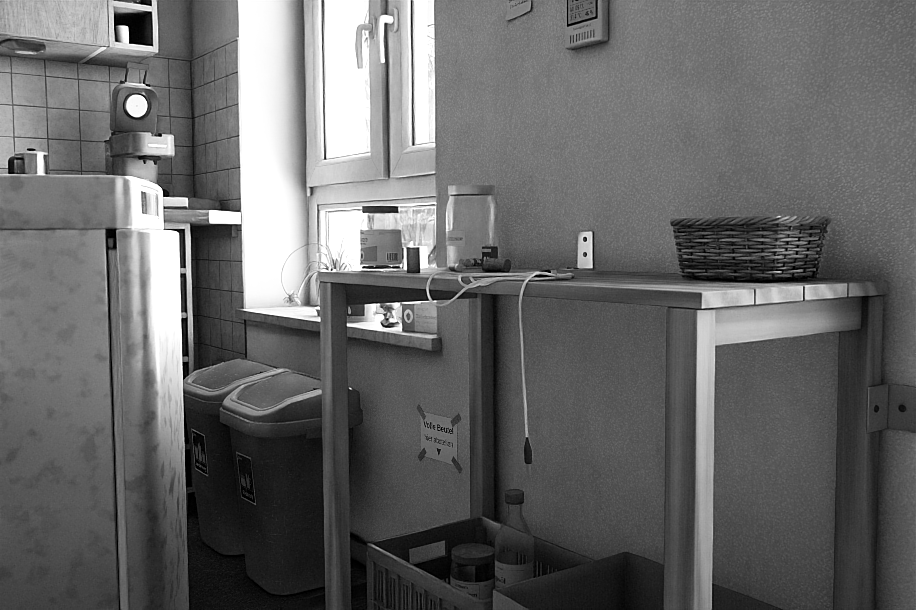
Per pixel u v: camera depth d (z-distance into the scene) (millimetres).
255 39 2948
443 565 1803
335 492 1686
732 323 1037
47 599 1557
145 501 1598
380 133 2642
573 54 1682
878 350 1204
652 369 1561
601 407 1666
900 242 1200
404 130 2544
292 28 3021
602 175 1636
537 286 1194
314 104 2965
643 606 1517
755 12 1362
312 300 3091
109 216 1559
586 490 1708
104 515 1574
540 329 1793
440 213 2052
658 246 1537
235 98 2943
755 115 1371
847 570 1229
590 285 1123
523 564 1634
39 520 1545
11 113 2920
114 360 1579
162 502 1635
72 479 1556
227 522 2458
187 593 1925
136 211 1599
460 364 2017
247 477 2228
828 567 1308
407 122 2541
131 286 1565
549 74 1737
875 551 1226
